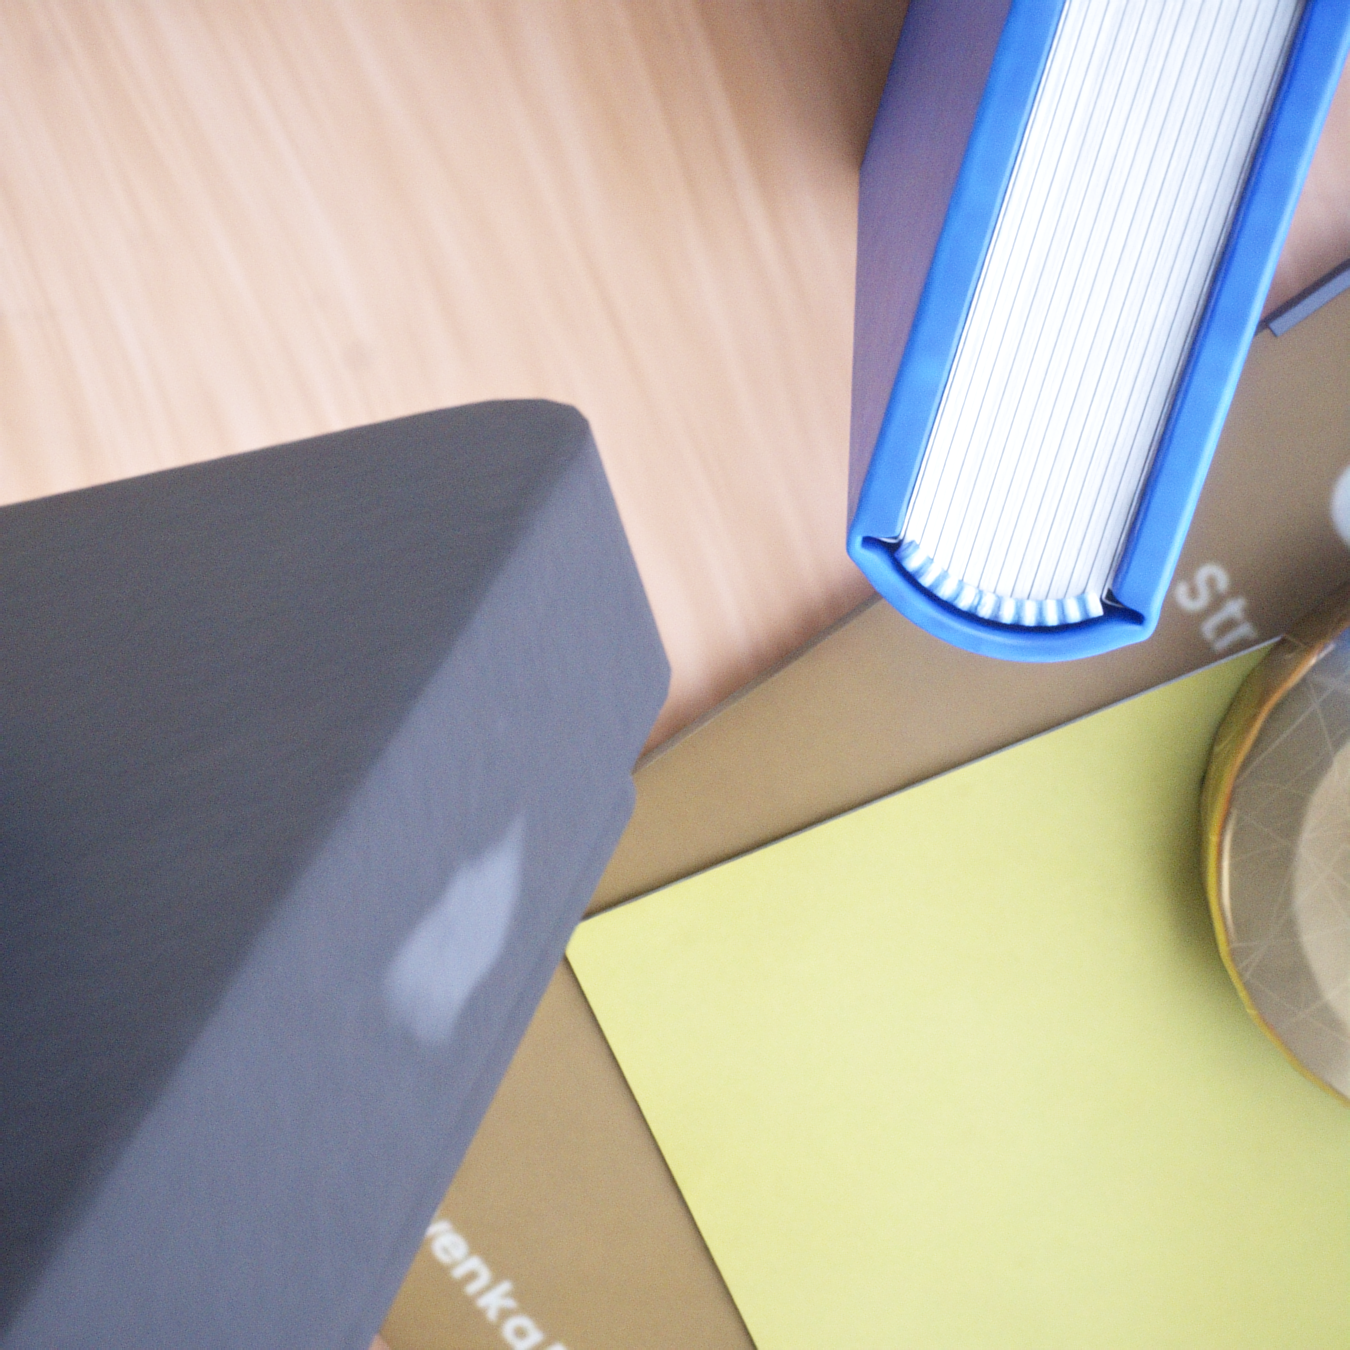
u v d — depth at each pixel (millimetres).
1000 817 328
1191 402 181
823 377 323
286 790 50
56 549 65
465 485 61
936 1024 333
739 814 330
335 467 64
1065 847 328
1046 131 179
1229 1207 337
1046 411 183
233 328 325
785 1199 339
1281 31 177
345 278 323
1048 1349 342
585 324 323
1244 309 179
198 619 58
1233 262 178
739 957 333
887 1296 341
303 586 58
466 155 320
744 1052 335
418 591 56
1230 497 319
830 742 328
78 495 68
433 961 51
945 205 181
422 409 326
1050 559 185
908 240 206
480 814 53
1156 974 331
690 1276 343
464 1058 51
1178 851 327
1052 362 182
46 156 322
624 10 315
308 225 322
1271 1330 340
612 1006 335
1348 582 321
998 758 326
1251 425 317
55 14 318
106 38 319
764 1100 336
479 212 321
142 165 322
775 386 324
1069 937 330
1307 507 319
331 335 325
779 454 326
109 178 322
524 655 56
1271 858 312
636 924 332
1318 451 318
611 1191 341
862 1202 339
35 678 58
